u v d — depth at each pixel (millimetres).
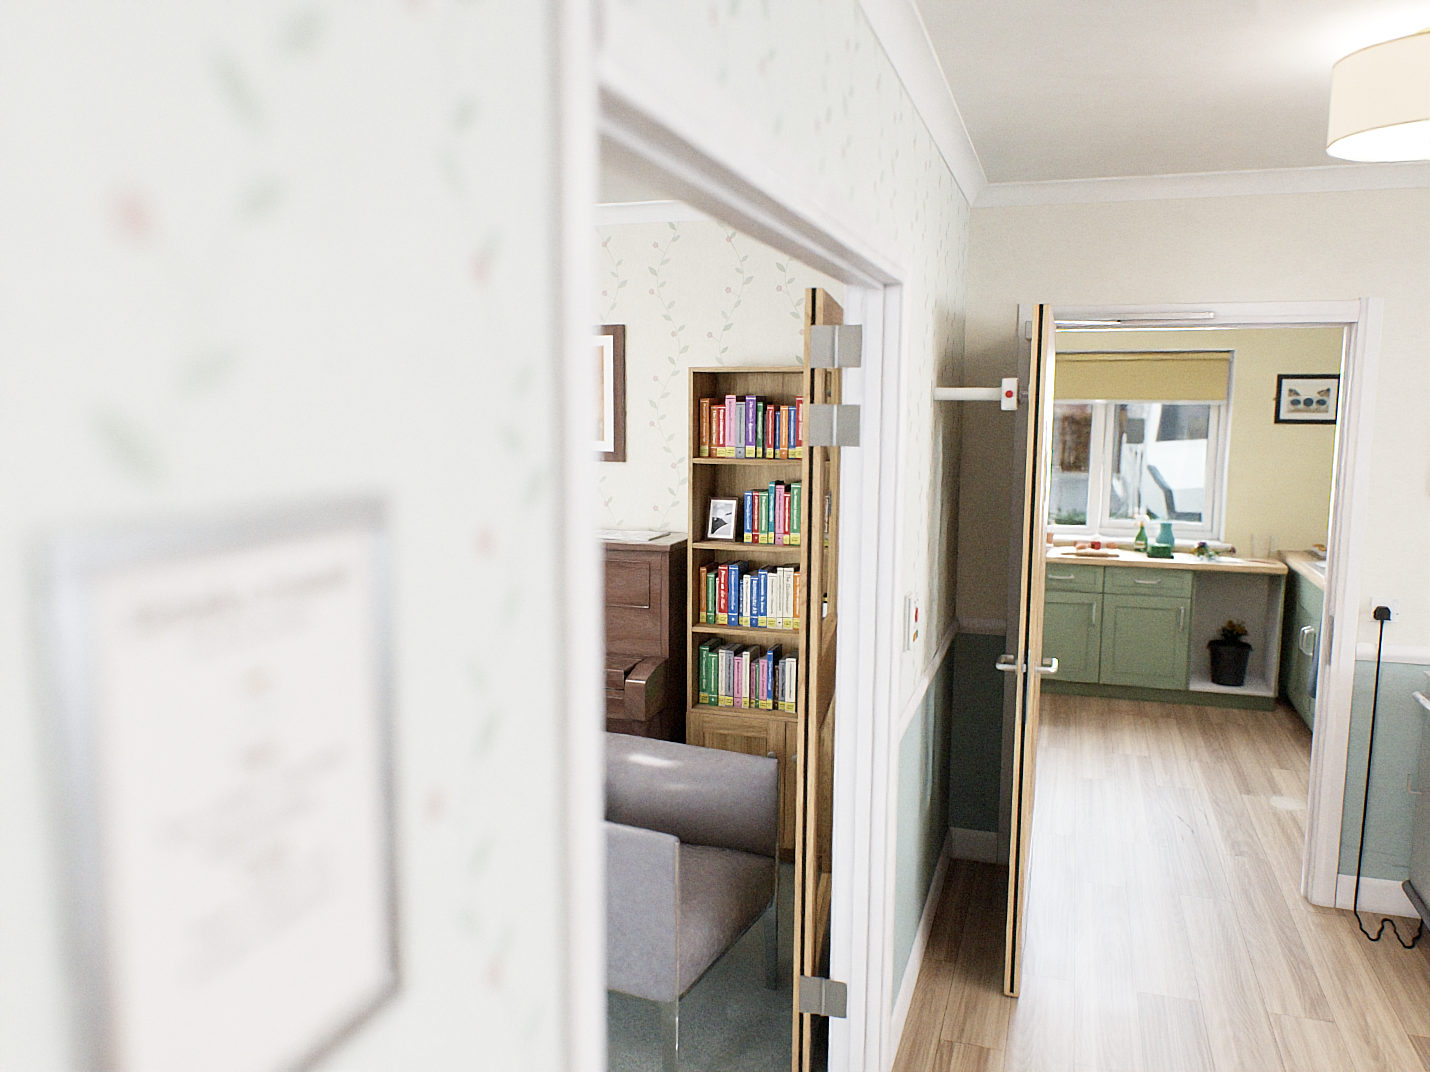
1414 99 2197
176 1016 540
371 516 665
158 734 521
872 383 2641
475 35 769
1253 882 4167
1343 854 3948
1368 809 3906
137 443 508
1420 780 3709
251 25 565
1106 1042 3122
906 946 3290
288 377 603
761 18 1426
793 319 4330
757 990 3386
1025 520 3170
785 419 4157
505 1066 882
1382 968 3539
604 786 3411
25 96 447
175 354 527
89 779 480
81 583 472
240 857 578
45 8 453
